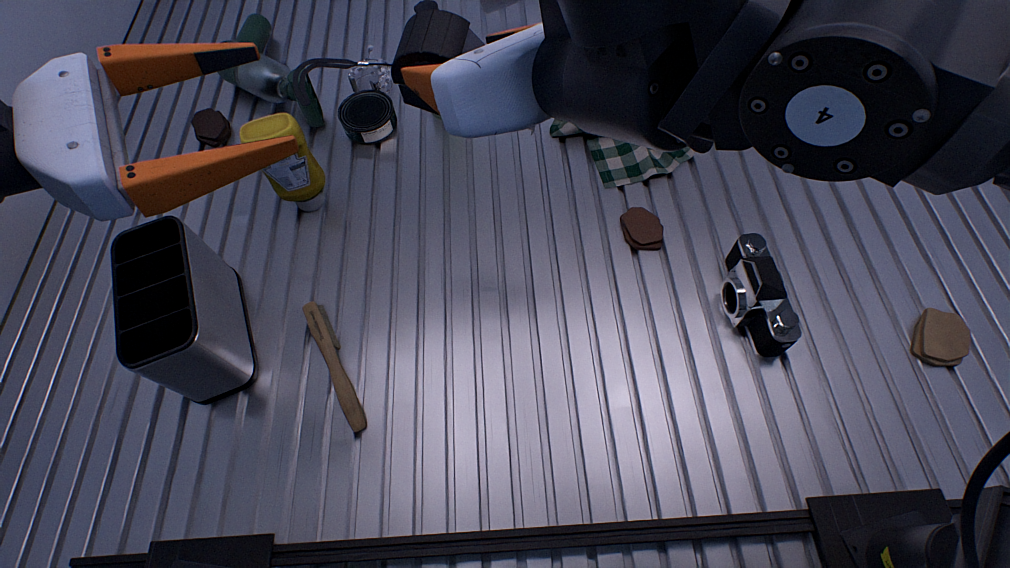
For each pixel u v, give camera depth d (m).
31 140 0.301
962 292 0.618
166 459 0.589
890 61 0.146
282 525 0.550
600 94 0.230
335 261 0.700
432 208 0.730
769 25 0.172
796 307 0.632
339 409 0.603
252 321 0.665
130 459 0.592
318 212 0.741
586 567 0.511
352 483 0.571
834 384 0.578
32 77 0.329
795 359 0.594
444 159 0.787
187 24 0.971
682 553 0.511
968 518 0.297
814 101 0.167
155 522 0.559
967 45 0.150
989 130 0.148
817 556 0.502
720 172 0.737
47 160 0.294
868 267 0.652
